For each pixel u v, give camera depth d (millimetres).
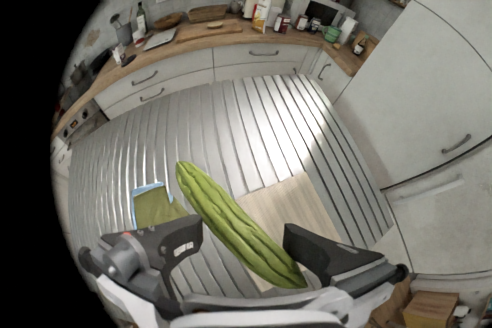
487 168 196
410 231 521
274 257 87
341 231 404
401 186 565
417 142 496
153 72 372
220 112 439
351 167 530
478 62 155
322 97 644
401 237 579
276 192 393
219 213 96
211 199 101
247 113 473
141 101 408
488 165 192
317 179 456
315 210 407
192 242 70
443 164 412
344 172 504
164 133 333
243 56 629
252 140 438
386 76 526
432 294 665
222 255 271
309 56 827
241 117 461
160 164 296
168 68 421
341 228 409
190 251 66
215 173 357
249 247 87
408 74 434
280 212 372
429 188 424
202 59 509
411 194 505
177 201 280
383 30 799
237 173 380
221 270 250
